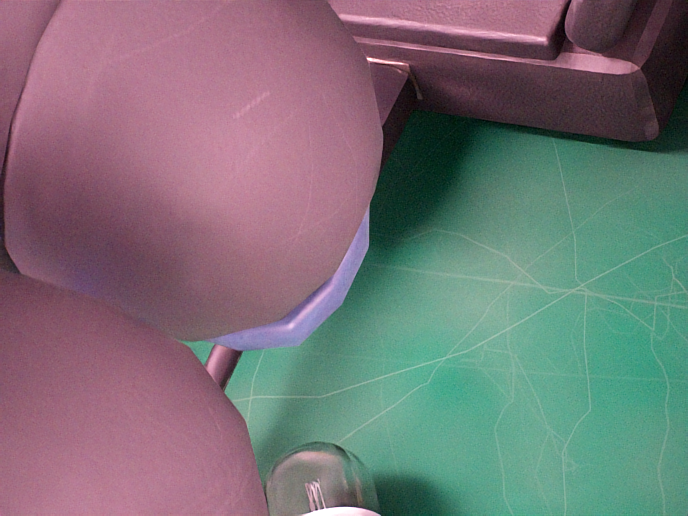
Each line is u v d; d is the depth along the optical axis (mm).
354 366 219
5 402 54
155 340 59
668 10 214
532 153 231
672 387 201
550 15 213
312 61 72
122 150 69
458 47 220
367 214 85
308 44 72
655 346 205
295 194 72
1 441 53
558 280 216
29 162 71
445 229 228
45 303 58
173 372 58
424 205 232
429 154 238
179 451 56
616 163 225
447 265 224
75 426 54
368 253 230
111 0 70
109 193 70
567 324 212
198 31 70
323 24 74
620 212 220
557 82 217
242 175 70
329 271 77
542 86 219
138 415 55
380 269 228
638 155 224
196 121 69
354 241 83
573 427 202
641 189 221
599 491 196
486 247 224
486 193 229
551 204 224
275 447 216
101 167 69
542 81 218
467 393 211
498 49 216
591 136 229
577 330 211
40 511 52
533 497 198
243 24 71
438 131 240
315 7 75
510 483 201
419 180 235
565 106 221
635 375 204
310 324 82
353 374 219
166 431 56
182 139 69
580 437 201
